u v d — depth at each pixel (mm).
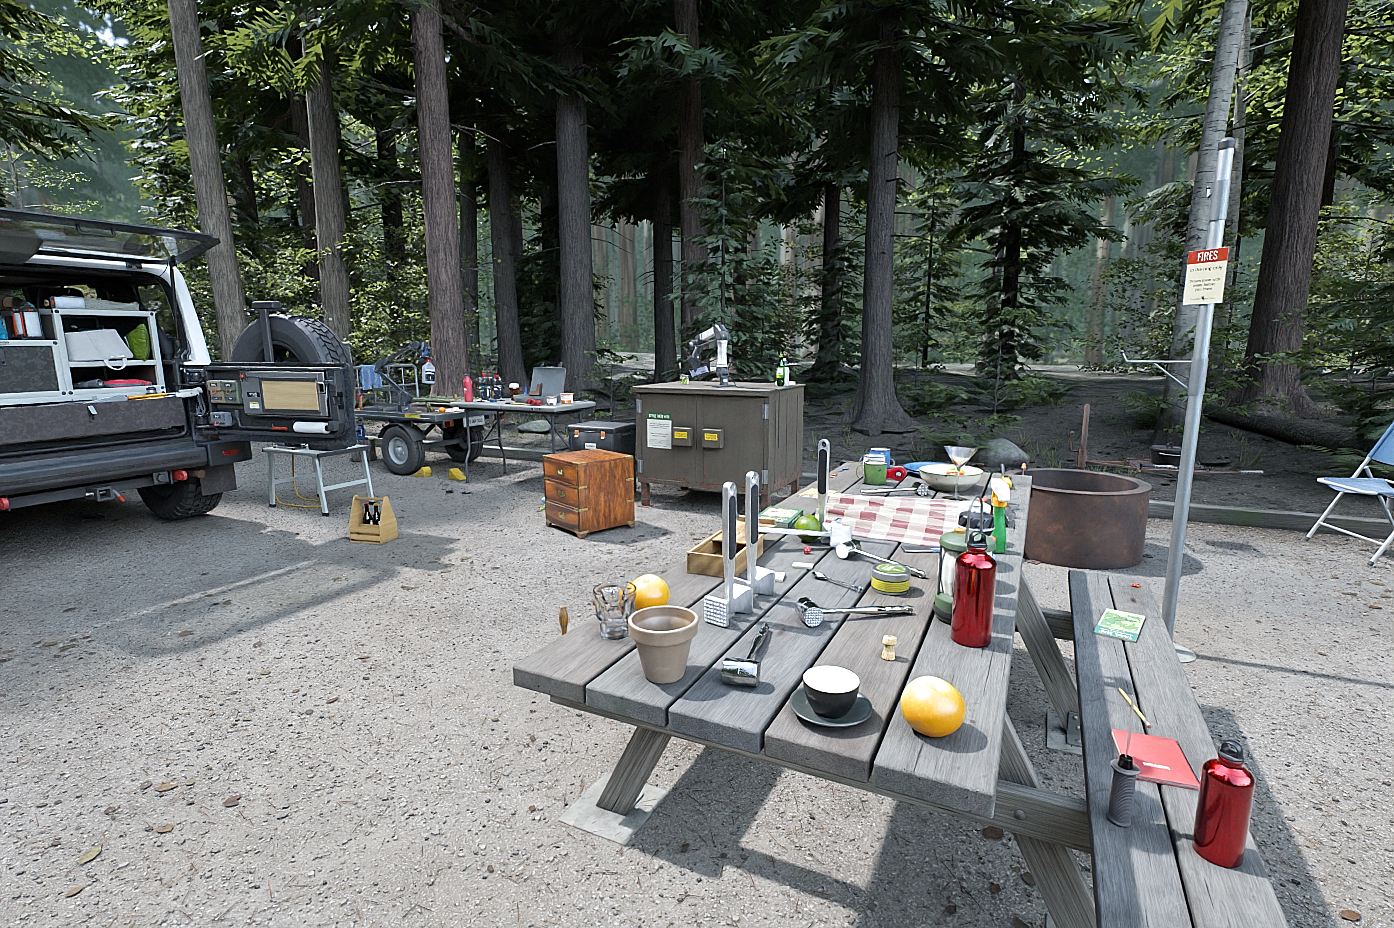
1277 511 4736
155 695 2561
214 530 4817
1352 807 1919
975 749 921
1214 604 3387
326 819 1891
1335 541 4424
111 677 2702
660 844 1790
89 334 4116
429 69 9347
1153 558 4100
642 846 1777
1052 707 2447
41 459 3860
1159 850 1161
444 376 10091
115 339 4237
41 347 3922
